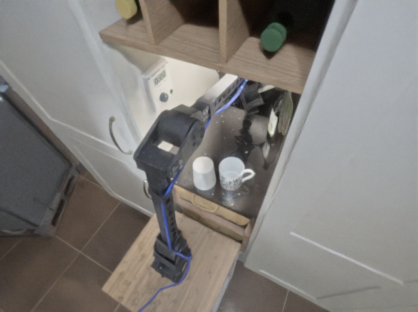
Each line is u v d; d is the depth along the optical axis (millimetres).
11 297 1392
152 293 728
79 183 1863
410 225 425
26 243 1582
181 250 639
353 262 634
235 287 1393
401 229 445
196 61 386
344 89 285
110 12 456
